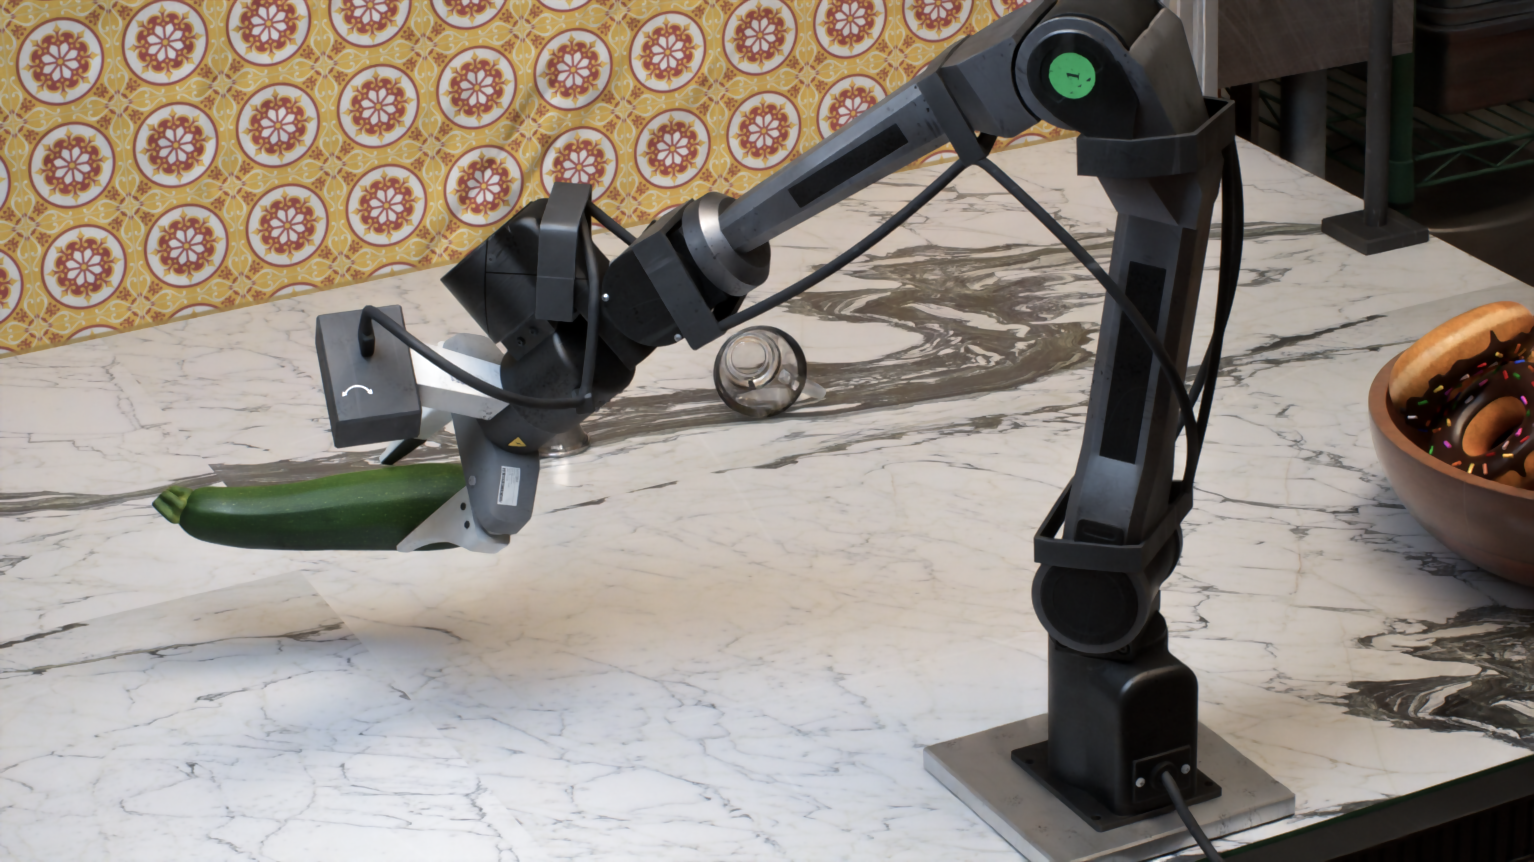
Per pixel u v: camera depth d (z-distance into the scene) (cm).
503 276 186.0
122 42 248.1
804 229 270.3
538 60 263.5
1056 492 224.7
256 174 256.5
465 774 193.7
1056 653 184.2
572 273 185.2
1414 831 184.5
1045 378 241.8
